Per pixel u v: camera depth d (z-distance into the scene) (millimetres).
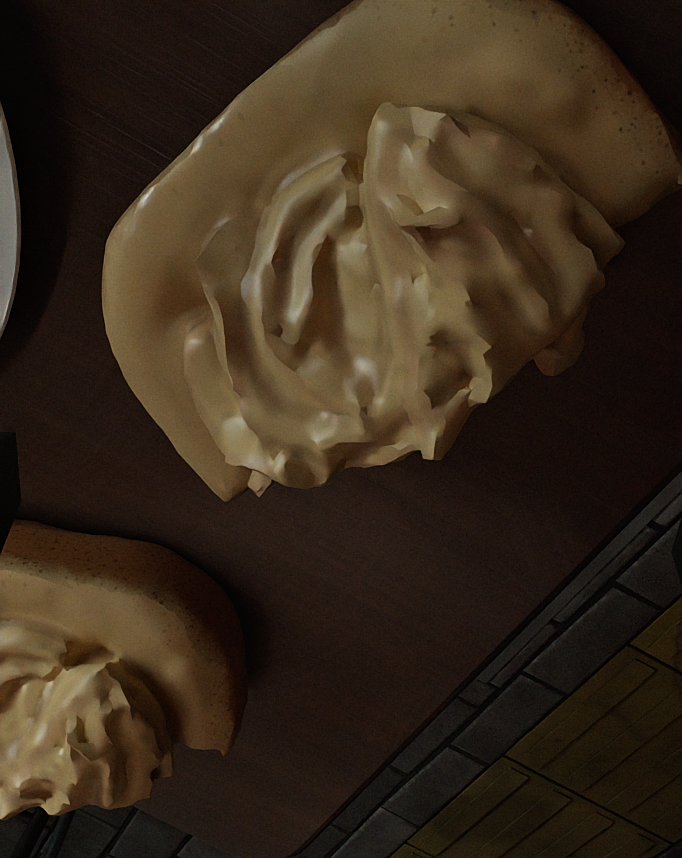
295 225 183
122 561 276
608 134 169
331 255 182
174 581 276
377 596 285
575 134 170
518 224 163
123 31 208
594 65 166
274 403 193
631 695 1352
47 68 217
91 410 269
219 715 286
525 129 171
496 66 165
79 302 250
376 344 182
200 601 278
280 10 199
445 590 278
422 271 168
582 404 235
